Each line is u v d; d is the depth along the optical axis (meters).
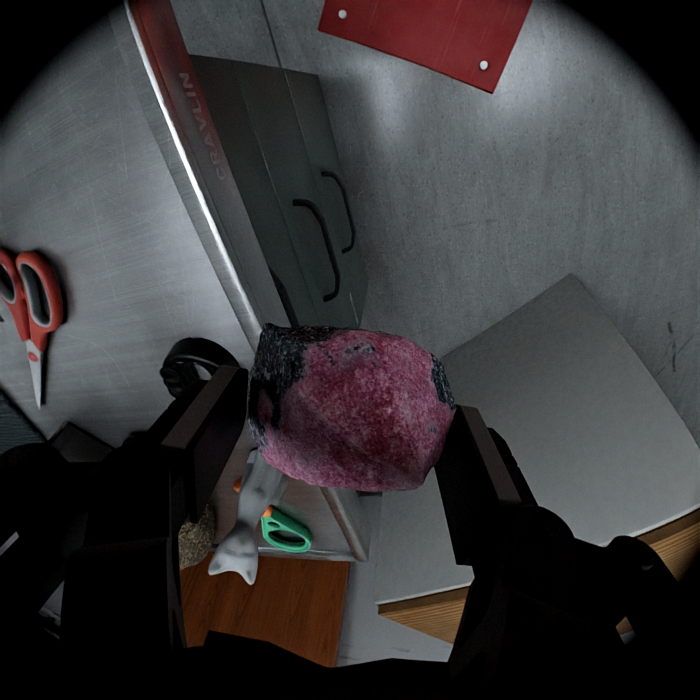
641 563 0.054
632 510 0.541
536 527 0.060
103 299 0.261
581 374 0.798
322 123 0.730
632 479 0.573
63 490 0.058
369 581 1.408
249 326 0.247
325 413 0.080
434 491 0.926
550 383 0.855
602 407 0.706
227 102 0.350
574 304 0.951
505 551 0.057
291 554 0.468
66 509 0.055
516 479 0.080
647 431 0.601
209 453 0.079
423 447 0.079
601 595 0.055
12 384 0.353
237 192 0.235
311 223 0.579
